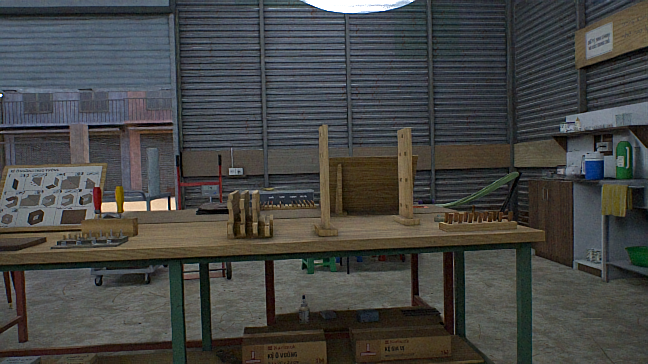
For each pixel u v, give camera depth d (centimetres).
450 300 258.1
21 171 222.4
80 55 602.2
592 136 490.0
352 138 657.7
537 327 301.9
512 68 671.6
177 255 161.0
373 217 235.5
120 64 607.9
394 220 217.3
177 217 262.4
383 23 654.6
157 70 612.5
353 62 654.0
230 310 358.3
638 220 417.2
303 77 648.7
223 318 339.4
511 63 665.8
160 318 342.7
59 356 274.8
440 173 671.4
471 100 672.3
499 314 330.5
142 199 438.9
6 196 216.1
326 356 208.6
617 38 457.1
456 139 669.7
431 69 655.1
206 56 633.7
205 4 631.3
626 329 292.4
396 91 659.4
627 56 458.6
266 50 642.6
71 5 572.9
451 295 258.0
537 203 514.6
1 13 587.9
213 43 634.1
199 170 629.3
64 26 601.4
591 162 427.5
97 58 604.9
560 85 571.2
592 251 444.5
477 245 175.7
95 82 605.0
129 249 159.4
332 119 654.1
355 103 655.0
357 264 513.2
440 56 665.6
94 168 225.8
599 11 498.0
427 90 663.5
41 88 598.8
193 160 628.1
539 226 512.0
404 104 661.1
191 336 304.0
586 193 455.2
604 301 352.0
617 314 321.4
